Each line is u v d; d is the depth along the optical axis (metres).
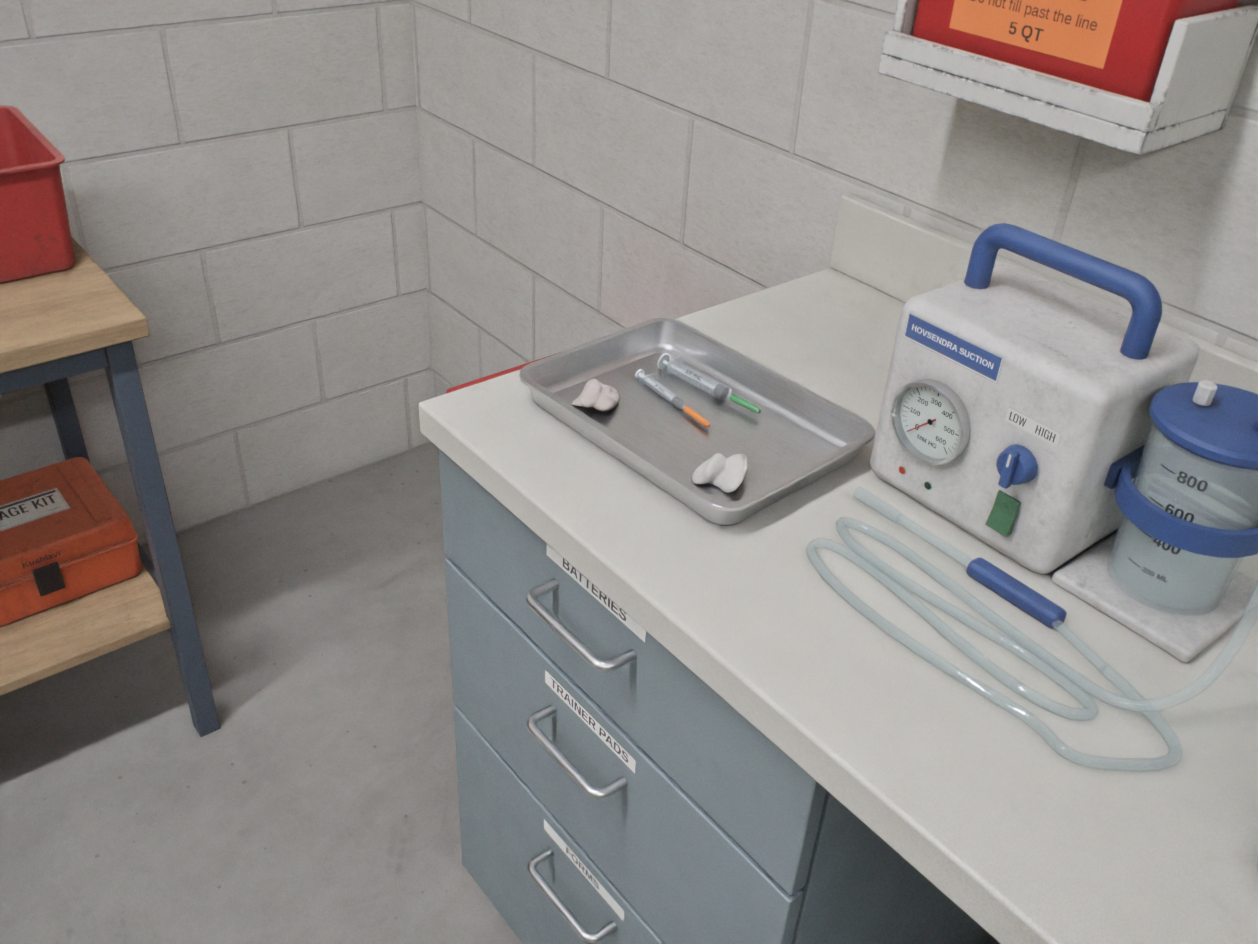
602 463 1.065
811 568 0.949
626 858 1.147
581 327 2.033
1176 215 1.112
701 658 0.872
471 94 2.071
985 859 0.713
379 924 1.636
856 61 1.358
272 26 1.996
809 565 0.952
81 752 1.870
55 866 1.689
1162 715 0.826
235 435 2.345
